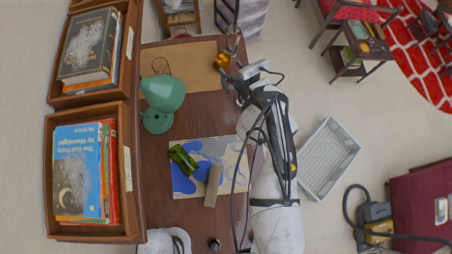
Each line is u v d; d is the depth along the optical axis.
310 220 1.637
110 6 0.479
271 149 0.419
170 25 1.823
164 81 0.681
